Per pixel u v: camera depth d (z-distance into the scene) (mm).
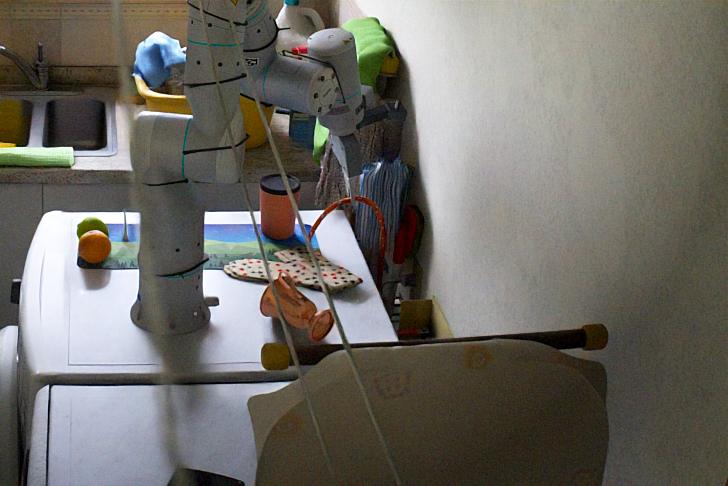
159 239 2321
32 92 3685
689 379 1411
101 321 2396
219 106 2259
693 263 1427
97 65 3787
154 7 3750
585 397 1443
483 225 2283
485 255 2265
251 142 3361
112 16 3745
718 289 1356
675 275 1475
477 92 2341
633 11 1633
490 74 2263
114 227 2786
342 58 2493
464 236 2402
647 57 1586
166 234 2315
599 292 1719
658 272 1525
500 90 2204
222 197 3295
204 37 2245
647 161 1577
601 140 1737
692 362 1407
